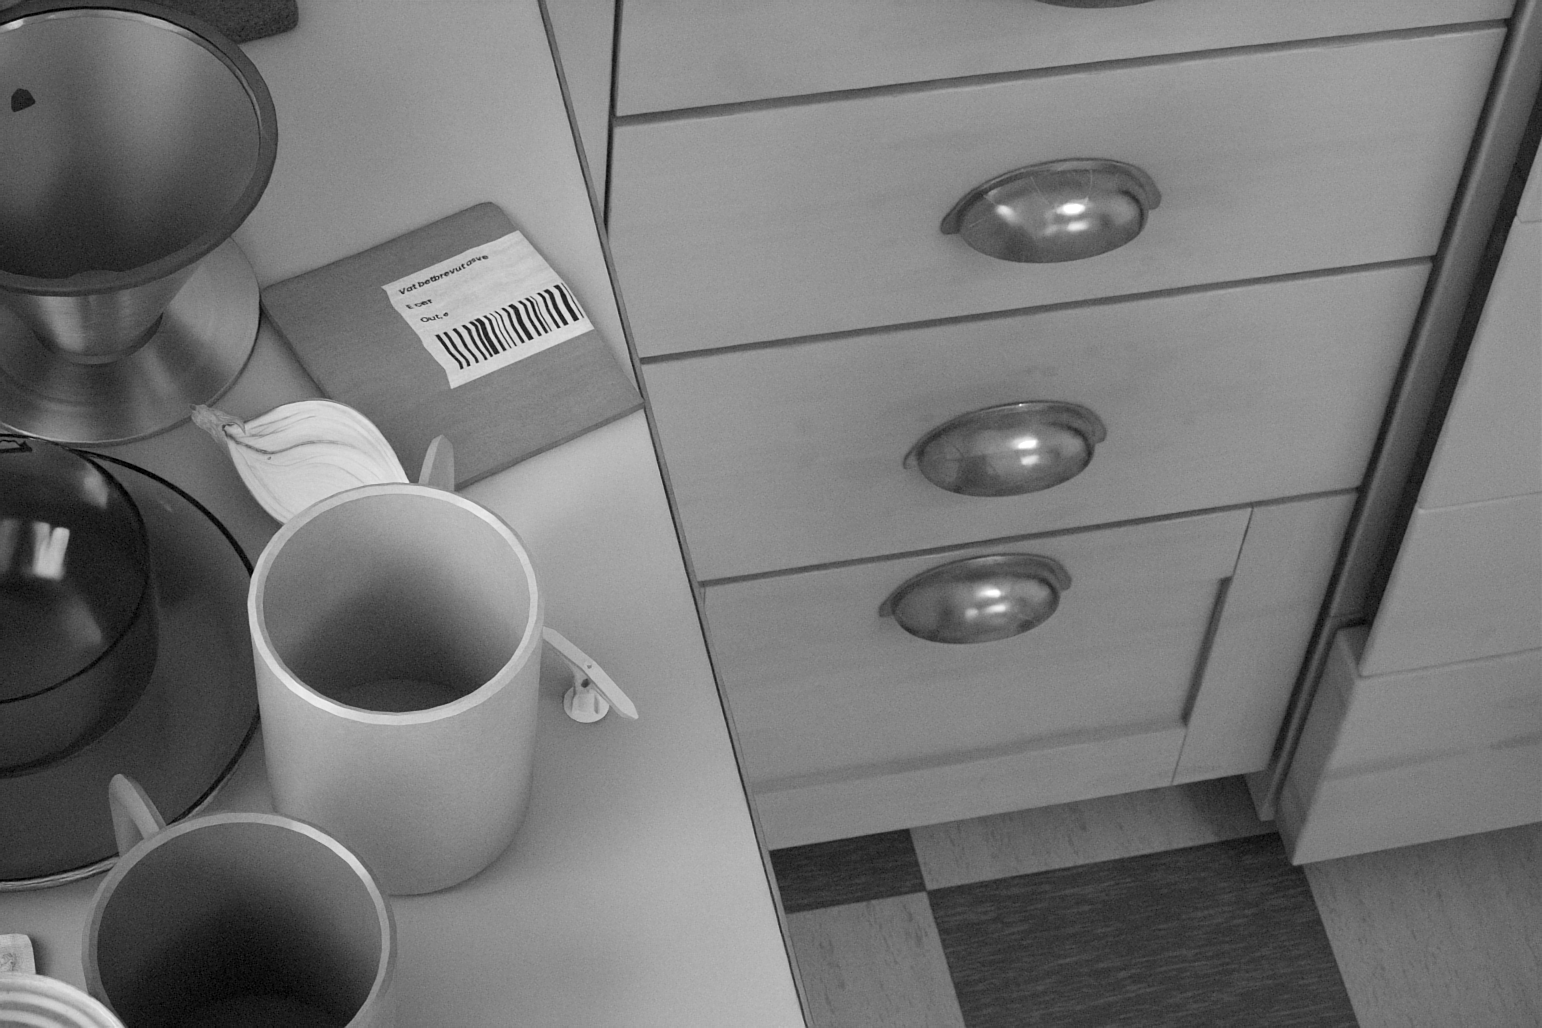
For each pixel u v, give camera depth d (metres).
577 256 1.184
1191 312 1.696
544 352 1.149
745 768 1.065
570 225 1.192
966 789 2.002
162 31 1.122
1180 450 1.785
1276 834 2.149
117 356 1.143
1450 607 1.880
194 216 1.129
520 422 1.134
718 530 1.749
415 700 1.063
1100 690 1.966
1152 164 1.602
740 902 1.037
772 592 1.803
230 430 1.105
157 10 1.120
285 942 0.975
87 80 1.131
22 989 0.884
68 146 1.139
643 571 1.107
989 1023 2.055
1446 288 1.727
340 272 1.166
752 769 1.947
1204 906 2.114
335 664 1.050
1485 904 2.129
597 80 1.478
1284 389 1.764
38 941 1.010
